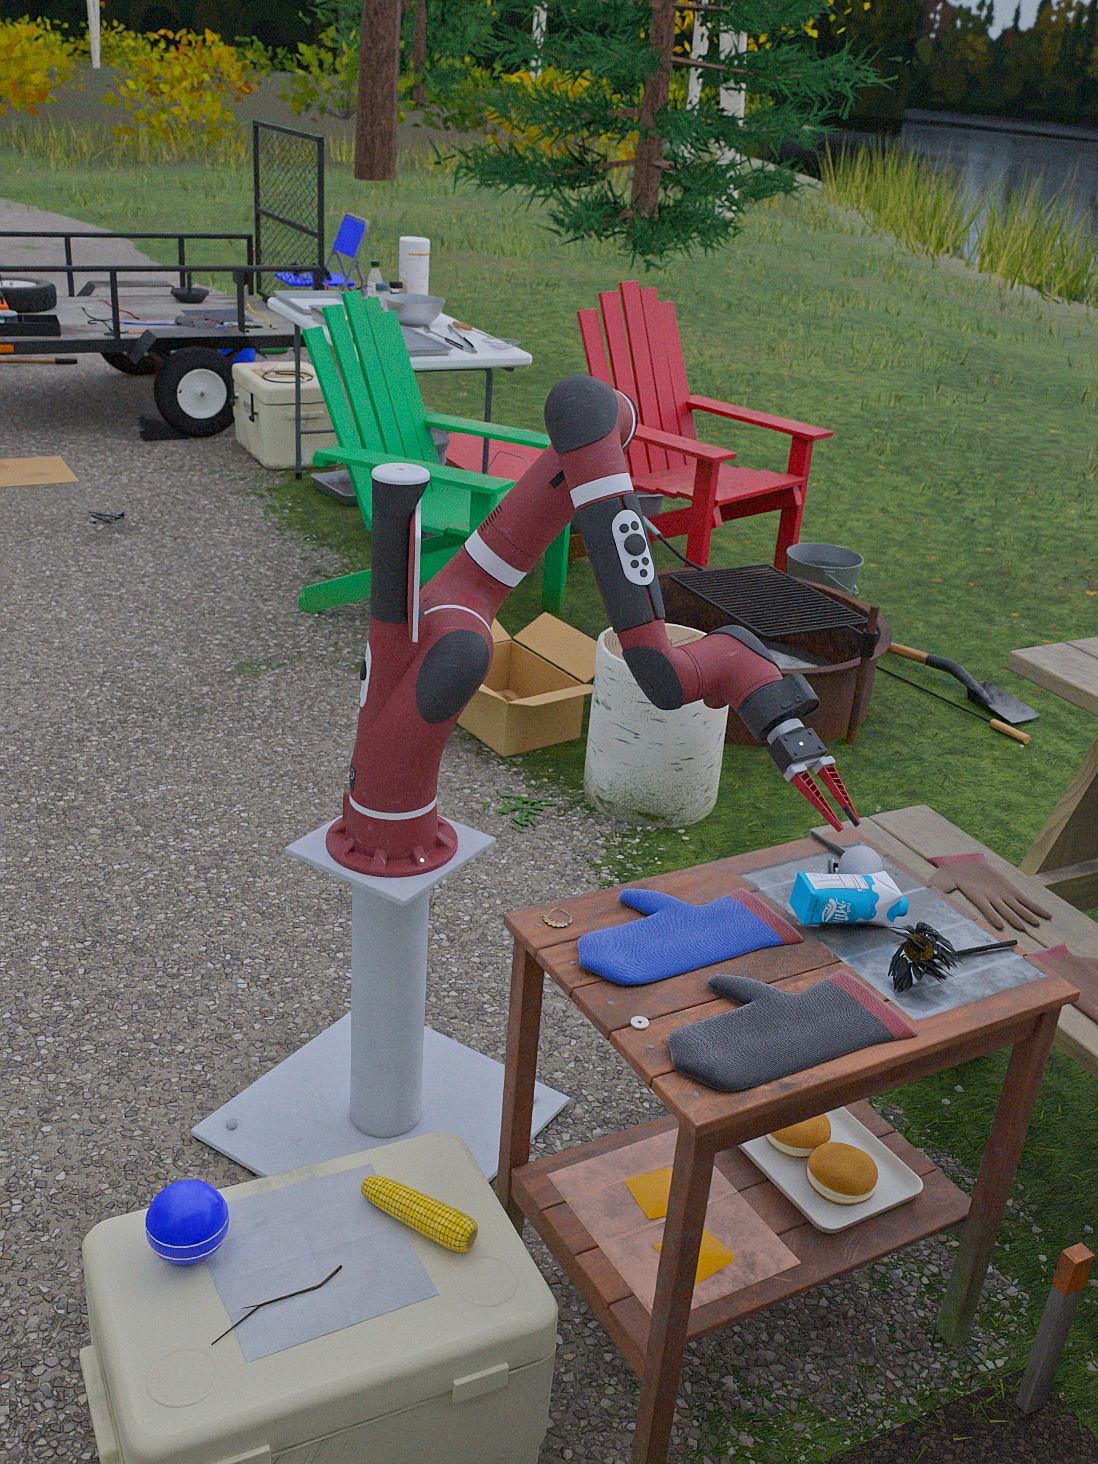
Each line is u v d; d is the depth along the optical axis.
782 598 4.105
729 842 3.450
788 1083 1.633
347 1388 1.577
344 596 4.530
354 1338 1.631
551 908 1.932
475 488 4.051
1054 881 2.598
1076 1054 2.113
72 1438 1.886
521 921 1.898
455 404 7.430
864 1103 2.252
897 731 4.101
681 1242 1.656
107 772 3.553
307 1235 1.764
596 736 3.495
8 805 3.373
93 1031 2.644
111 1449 1.598
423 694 2.041
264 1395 1.555
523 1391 1.710
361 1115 2.413
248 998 2.766
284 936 2.963
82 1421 1.909
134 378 7.463
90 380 7.354
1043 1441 1.984
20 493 5.555
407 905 2.219
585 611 4.808
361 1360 1.604
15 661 4.120
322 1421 1.577
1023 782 3.857
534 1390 1.719
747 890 2.009
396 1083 2.372
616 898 1.966
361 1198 1.826
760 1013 1.731
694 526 4.716
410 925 2.240
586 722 4.012
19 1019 2.661
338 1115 2.461
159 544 5.124
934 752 3.991
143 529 5.265
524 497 2.163
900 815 2.708
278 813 3.427
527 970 1.916
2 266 5.937
